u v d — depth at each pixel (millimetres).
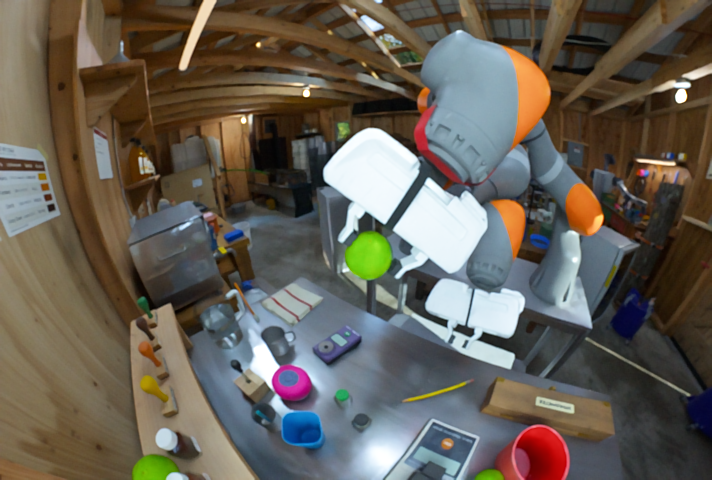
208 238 638
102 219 301
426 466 153
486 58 141
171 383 201
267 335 485
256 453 209
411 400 331
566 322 445
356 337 494
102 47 295
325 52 3315
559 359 461
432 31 2181
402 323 1459
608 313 977
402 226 231
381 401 342
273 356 456
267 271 2425
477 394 309
